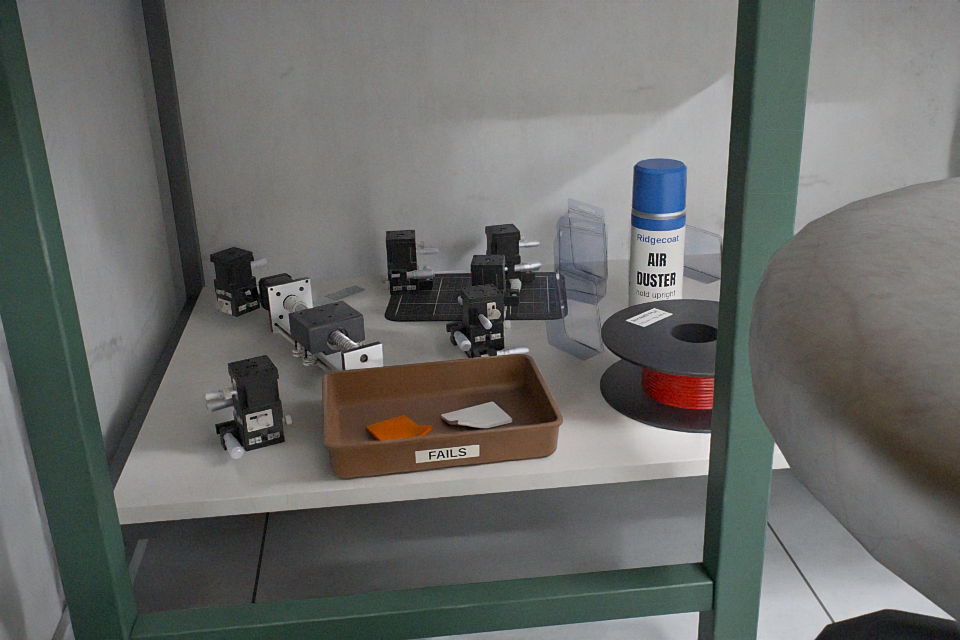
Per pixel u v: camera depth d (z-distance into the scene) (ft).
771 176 2.280
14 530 2.672
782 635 3.276
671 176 3.765
